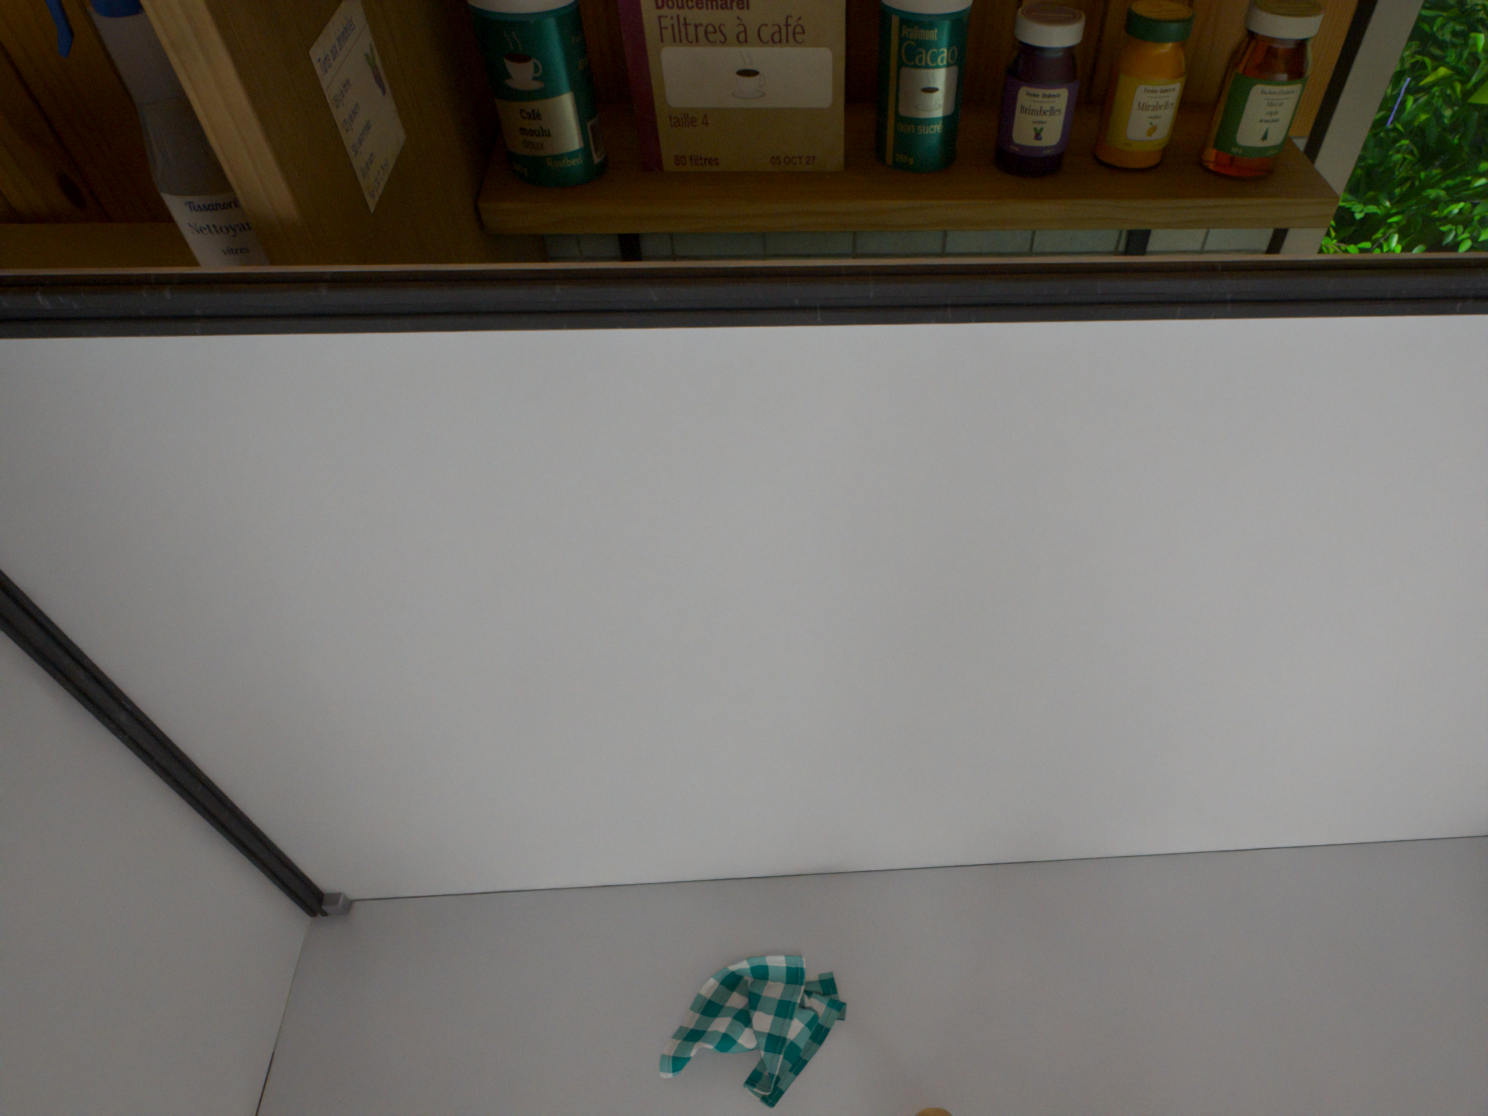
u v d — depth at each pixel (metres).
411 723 0.691
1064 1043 0.842
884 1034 0.843
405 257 0.599
